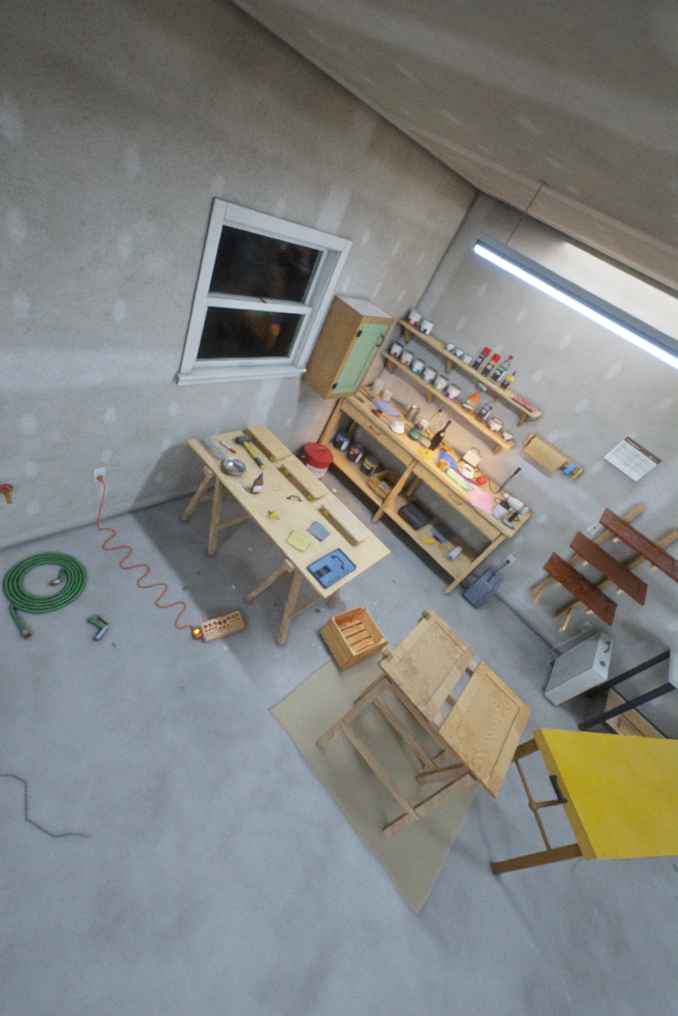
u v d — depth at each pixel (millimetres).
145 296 2005
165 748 2089
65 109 1379
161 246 1895
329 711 2563
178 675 2363
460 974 1916
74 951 1528
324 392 3234
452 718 2013
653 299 2764
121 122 1499
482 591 3695
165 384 2457
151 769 2005
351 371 3242
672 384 2815
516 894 2247
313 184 2212
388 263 3110
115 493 2804
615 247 2281
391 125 2292
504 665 3439
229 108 1702
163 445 2802
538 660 3647
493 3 582
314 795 2202
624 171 975
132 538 2892
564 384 3226
